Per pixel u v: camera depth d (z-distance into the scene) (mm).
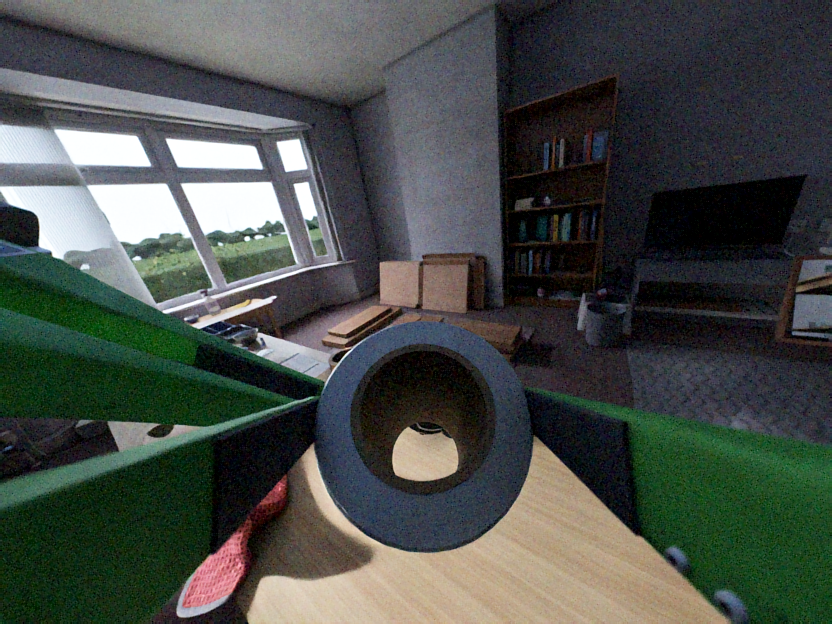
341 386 90
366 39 2070
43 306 85
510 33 2201
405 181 2872
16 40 1462
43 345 69
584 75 2062
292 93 2727
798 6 1488
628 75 1937
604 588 291
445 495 70
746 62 1649
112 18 1535
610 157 2169
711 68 1728
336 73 2484
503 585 305
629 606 276
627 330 1988
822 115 1580
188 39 1784
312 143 3114
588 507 365
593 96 2064
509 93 2354
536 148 2400
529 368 1790
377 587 320
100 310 89
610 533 335
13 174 1761
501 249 2614
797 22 1508
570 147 2265
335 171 3255
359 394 88
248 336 1254
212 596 335
